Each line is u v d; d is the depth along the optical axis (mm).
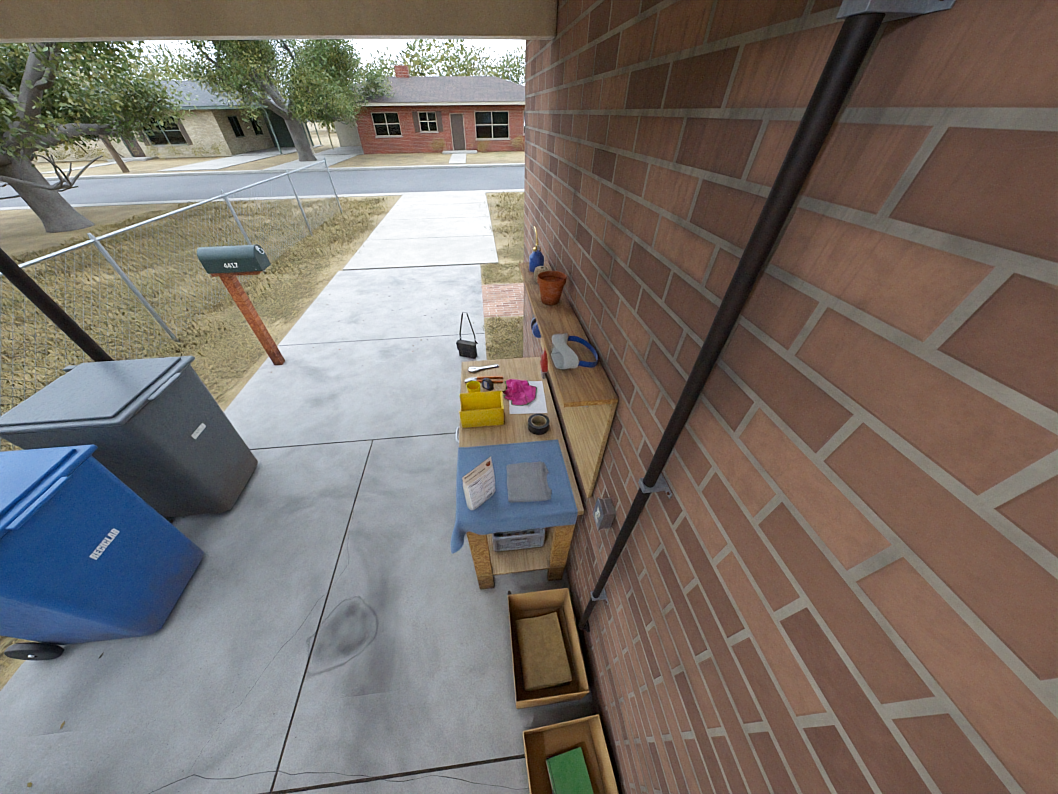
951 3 243
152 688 1620
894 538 311
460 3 1238
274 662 1700
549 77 1488
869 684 342
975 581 258
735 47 449
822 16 336
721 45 474
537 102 1794
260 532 2231
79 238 7729
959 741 273
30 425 1585
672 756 800
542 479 1509
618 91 814
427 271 5842
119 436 1682
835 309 349
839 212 337
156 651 1734
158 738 1488
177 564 1894
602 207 981
